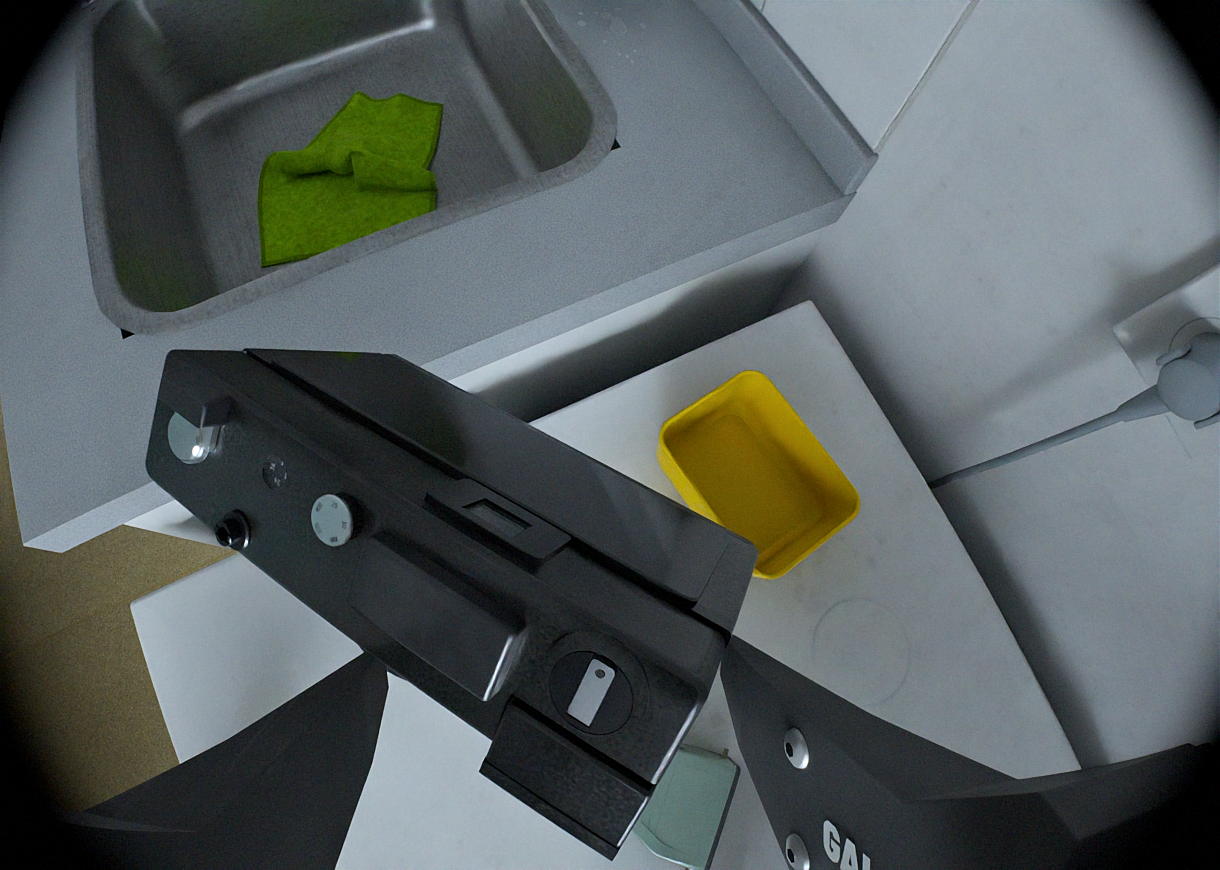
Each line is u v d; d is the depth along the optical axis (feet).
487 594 0.319
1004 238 1.121
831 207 1.454
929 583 1.356
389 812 1.124
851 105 1.299
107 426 1.114
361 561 0.330
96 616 3.626
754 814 1.178
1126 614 1.169
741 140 1.458
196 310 1.199
